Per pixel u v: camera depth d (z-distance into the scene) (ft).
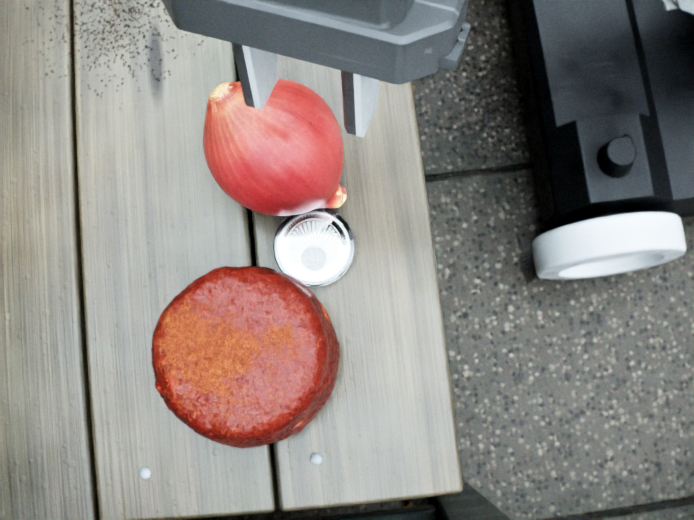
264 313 1.530
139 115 1.845
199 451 1.683
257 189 1.593
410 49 1.118
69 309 1.766
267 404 1.497
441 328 1.698
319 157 1.595
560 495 4.125
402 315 1.708
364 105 1.316
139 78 1.863
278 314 1.527
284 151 1.564
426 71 1.166
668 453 4.120
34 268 1.791
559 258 3.853
